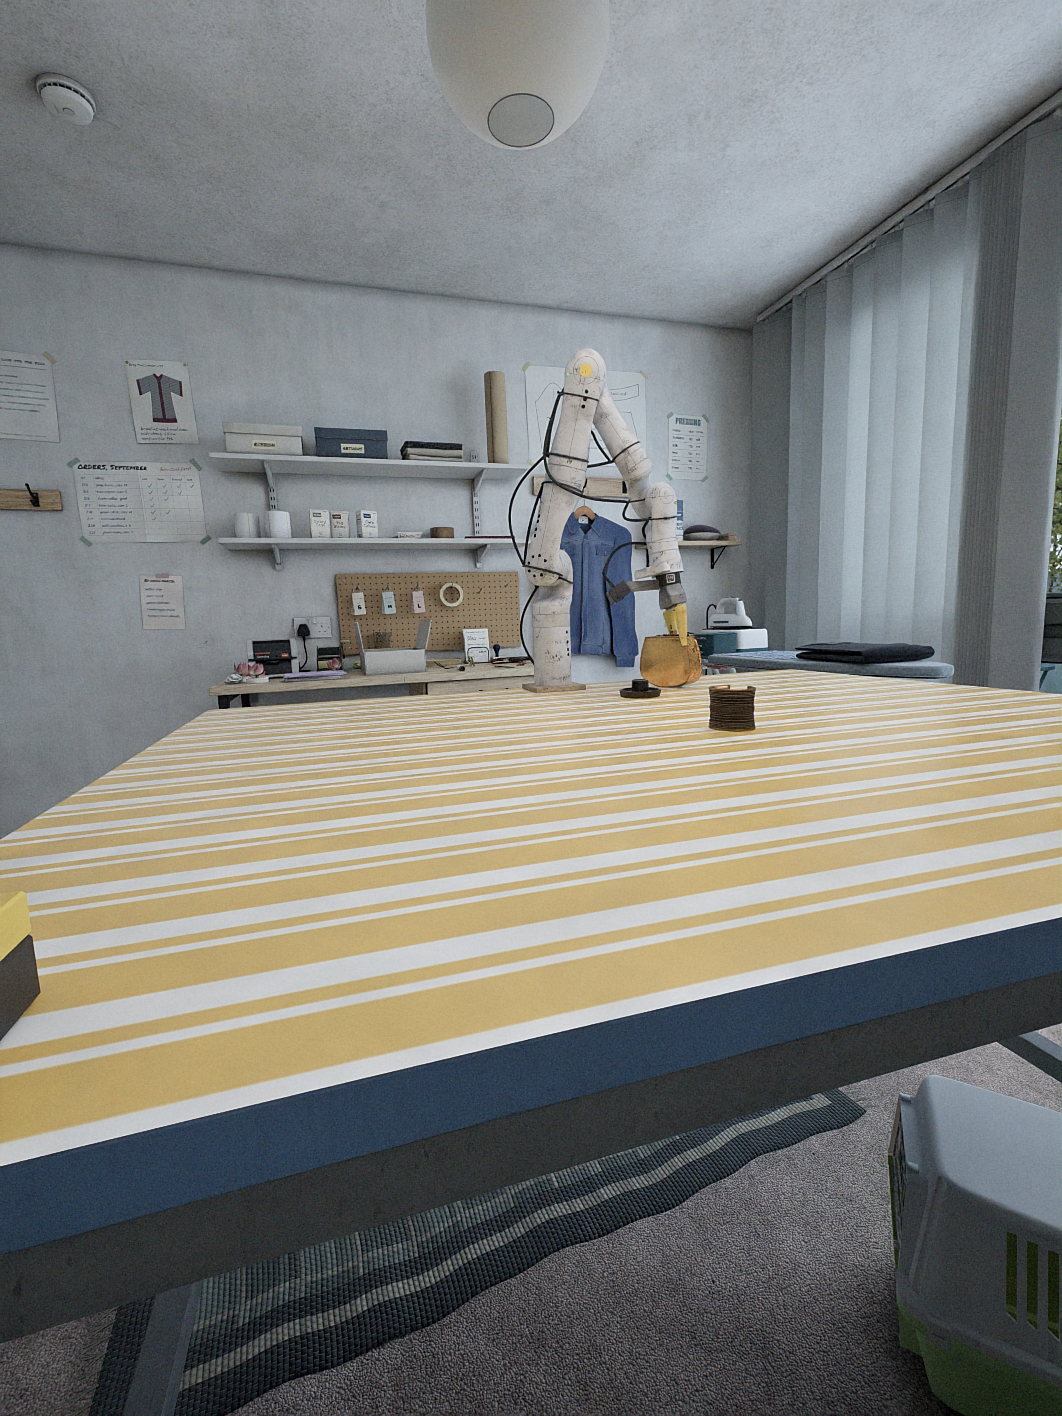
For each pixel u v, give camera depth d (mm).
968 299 1966
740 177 1991
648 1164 1215
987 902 365
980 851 439
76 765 2445
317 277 2459
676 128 1781
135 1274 236
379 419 2616
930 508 2148
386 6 1405
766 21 1476
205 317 2393
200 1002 295
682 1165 1210
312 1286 1018
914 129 1827
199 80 1575
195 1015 286
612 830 509
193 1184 228
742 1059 307
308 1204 252
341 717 1203
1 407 2244
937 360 2085
